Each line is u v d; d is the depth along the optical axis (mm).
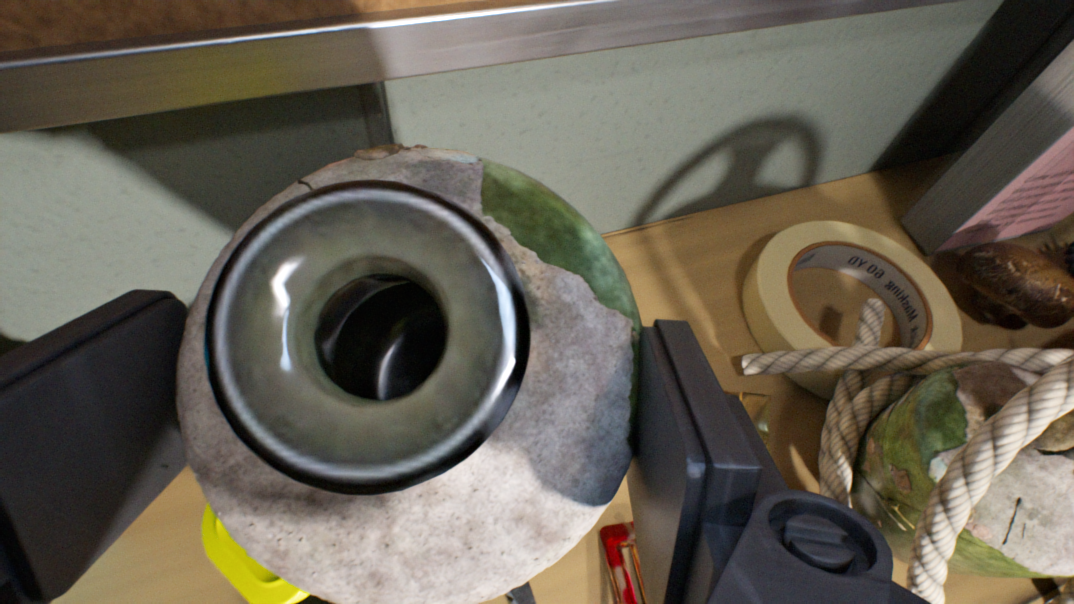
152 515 240
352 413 53
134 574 228
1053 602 251
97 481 78
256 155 219
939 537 187
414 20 179
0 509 65
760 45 264
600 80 248
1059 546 186
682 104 279
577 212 101
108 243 229
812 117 326
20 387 66
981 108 385
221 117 202
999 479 193
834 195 387
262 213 95
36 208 206
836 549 51
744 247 354
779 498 56
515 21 191
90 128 189
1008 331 336
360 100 215
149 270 249
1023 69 362
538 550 86
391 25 177
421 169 97
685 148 309
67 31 153
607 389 91
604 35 208
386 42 181
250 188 231
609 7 199
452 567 84
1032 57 354
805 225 336
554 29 198
